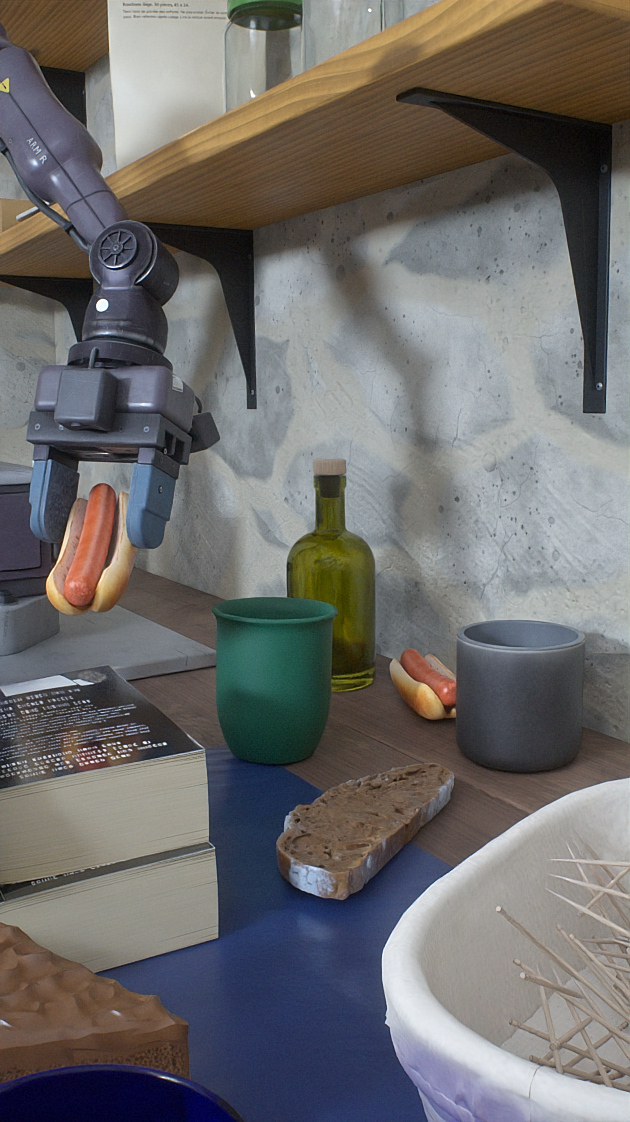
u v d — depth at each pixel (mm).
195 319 1322
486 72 599
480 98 653
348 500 1057
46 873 453
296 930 496
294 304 1110
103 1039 313
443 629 942
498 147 787
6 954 355
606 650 774
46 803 448
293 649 697
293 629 694
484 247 846
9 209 1412
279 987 448
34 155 699
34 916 441
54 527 668
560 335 783
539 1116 265
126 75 1018
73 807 454
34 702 560
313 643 705
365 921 504
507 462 848
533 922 416
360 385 1018
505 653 681
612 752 737
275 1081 385
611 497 755
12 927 368
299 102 686
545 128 699
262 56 1034
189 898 477
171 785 474
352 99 653
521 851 413
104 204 689
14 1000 326
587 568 783
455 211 872
